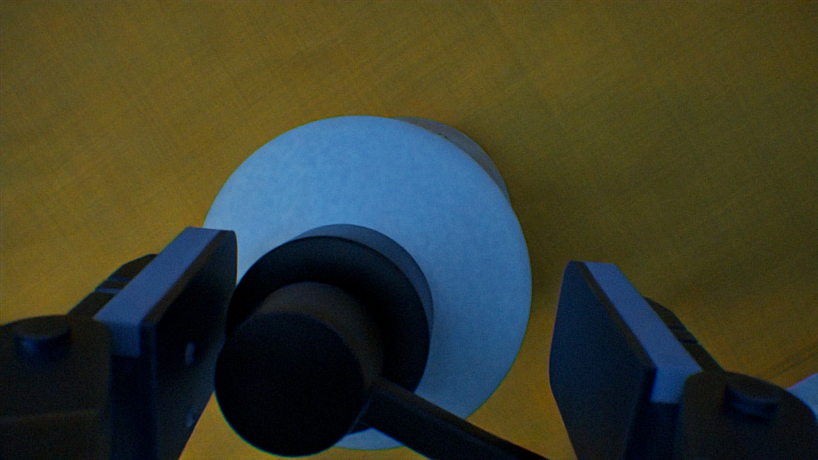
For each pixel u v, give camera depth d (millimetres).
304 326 80
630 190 246
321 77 250
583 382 93
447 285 119
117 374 69
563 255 251
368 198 119
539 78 243
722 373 70
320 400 81
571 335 101
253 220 125
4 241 270
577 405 95
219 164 258
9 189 267
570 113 244
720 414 62
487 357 128
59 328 63
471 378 129
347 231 106
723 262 246
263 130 255
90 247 267
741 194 242
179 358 82
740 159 241
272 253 101
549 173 248
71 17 255
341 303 88
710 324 250
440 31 244
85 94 259
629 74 240
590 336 92
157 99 257
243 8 249
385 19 245
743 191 242
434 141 128
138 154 260
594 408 87
